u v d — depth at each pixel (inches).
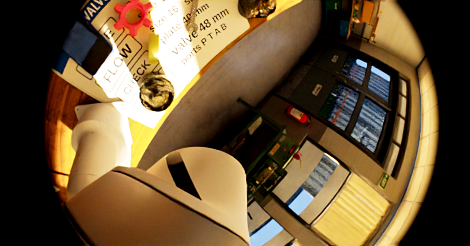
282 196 59.58
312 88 79.63
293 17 55.90
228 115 70.13
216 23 8.87
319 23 81.67
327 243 34.13
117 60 5.08
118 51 4.79
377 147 43.15
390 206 22.58
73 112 3.43
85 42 2.30
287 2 11.77
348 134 56.31
